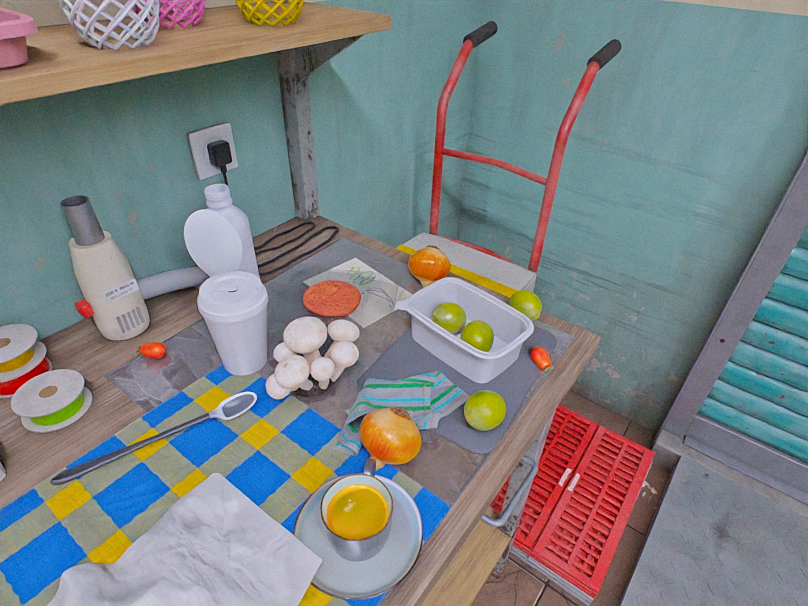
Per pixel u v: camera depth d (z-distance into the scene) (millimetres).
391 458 590
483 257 1352
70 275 794
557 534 1388
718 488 1467
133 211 835
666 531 1381
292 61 920
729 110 1171
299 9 693
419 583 521
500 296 921
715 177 1255
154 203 859
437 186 1371
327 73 1051
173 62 556
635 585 1285
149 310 858
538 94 1424
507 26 1386
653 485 1576
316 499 581
